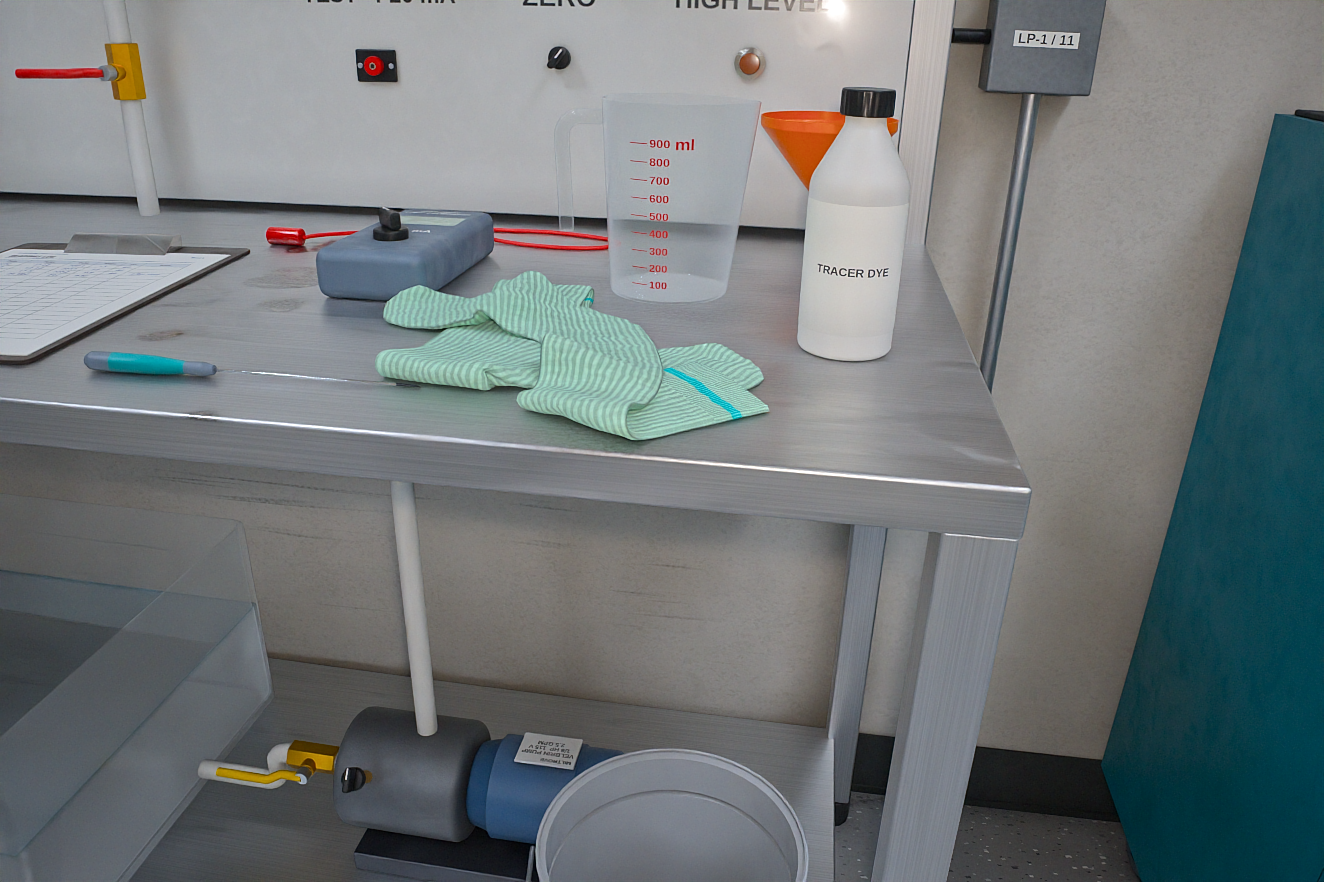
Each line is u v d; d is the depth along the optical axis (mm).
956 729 535
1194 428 1077
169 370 576
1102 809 1307
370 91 984
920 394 579
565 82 950
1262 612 848
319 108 1000
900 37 886
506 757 1003
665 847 940
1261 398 885
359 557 1336
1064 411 1093
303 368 597
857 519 486
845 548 1209
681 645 1309
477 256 835
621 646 1326
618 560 1270
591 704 1293
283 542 1347
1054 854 1255
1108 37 933
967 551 489
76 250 853
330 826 1084
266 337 652
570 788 859
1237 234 986
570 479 503
